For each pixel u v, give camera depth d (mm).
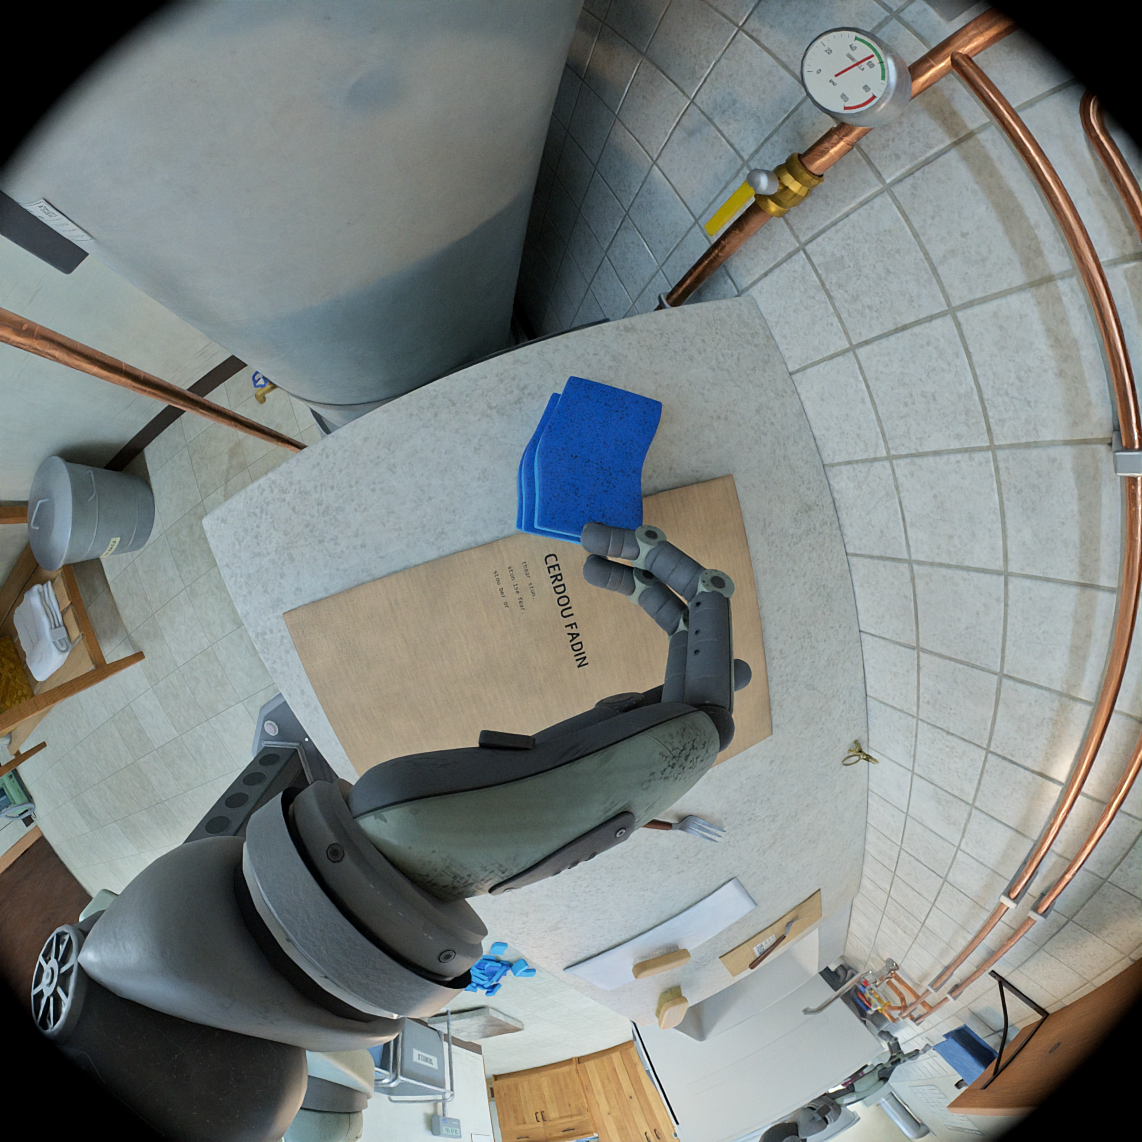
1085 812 110
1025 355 122
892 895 454
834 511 384
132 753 882
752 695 378
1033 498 160
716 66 146
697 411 332
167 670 932
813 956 681
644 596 176
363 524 280
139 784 892
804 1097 310
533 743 92
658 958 398
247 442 949
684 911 416
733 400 339
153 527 873
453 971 51
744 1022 680
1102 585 112
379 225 208
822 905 531
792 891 482
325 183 139
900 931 429
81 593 768
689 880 408
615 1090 1366
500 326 622
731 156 227
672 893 406
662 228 382
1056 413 117
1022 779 198
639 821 88
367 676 289
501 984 1440
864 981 526
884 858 470
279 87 52
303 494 265
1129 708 84
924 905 359
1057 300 78
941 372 197
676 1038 708
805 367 333
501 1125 1054
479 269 374
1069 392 101
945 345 181
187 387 772
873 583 374
